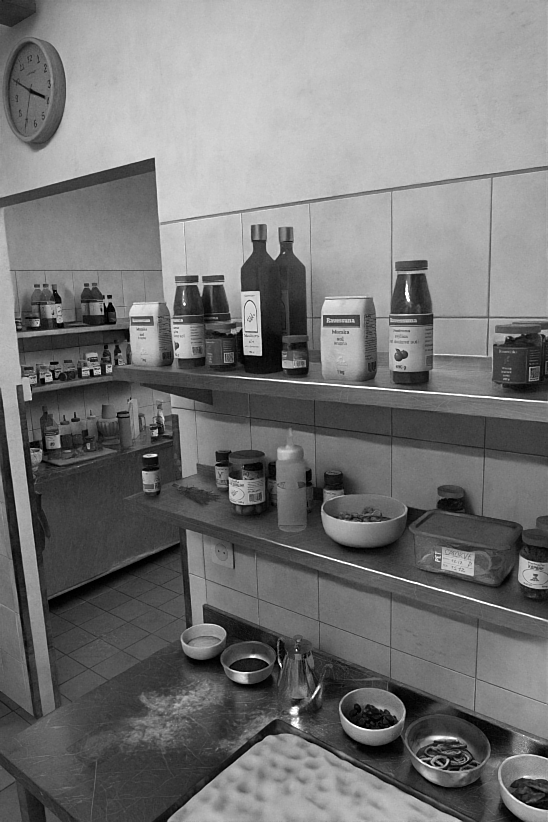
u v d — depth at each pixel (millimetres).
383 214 1251
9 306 2450
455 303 1188
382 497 1280
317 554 1172
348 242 1314
